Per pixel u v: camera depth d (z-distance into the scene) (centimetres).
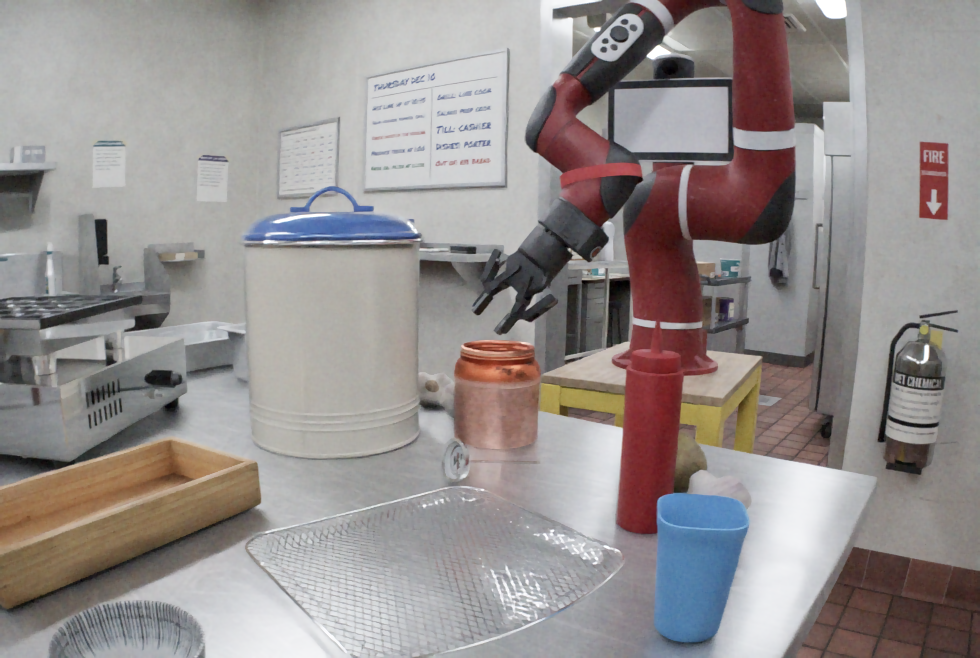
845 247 367.2
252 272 84.2
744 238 112.3
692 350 127.3
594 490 76.6
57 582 46.6
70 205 314.1
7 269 284.8
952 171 179.6
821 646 179.7
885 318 201.1
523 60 275.3
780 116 100.4
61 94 297.3
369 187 340.9
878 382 204.8
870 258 201.8
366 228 82.3
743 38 96.5
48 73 288.6
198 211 378.2
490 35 283.9
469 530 65.0
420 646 45.8
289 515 67.3
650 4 104.1
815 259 384.4
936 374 177.7
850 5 189.9
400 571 56.9
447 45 299.5
